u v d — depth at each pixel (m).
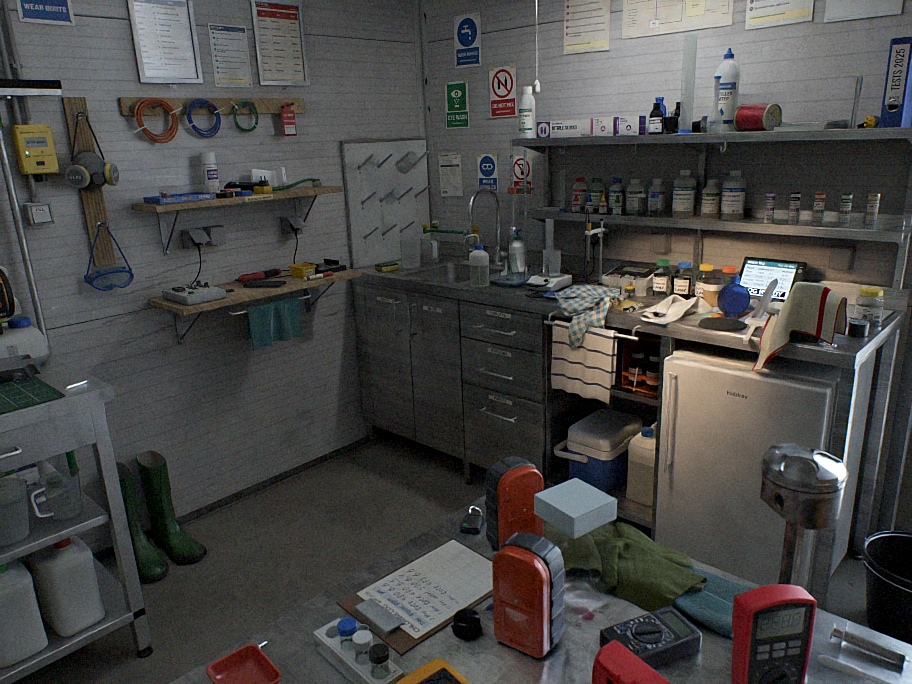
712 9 2.397
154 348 2.647
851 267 2.270
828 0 2.158
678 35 2.502
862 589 2.300
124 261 2.510
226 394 2.907
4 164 2.139
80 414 1.847
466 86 3.211
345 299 3.280
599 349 2.333
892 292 2.221
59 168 2.305
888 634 2.046
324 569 2.525
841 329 1.928
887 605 2.018
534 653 0.957
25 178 2.239
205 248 2.727
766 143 2.387
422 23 3.307
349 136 3.133
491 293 2.676
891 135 1.929
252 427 3.028
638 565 1.119
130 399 2.614
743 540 2.149
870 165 2.192
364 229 3.266
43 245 2.310
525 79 2.990
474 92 3.195
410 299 3.008
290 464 3.213
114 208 2.453
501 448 2.846
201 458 2.874
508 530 1.172
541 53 2.905
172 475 2.793
